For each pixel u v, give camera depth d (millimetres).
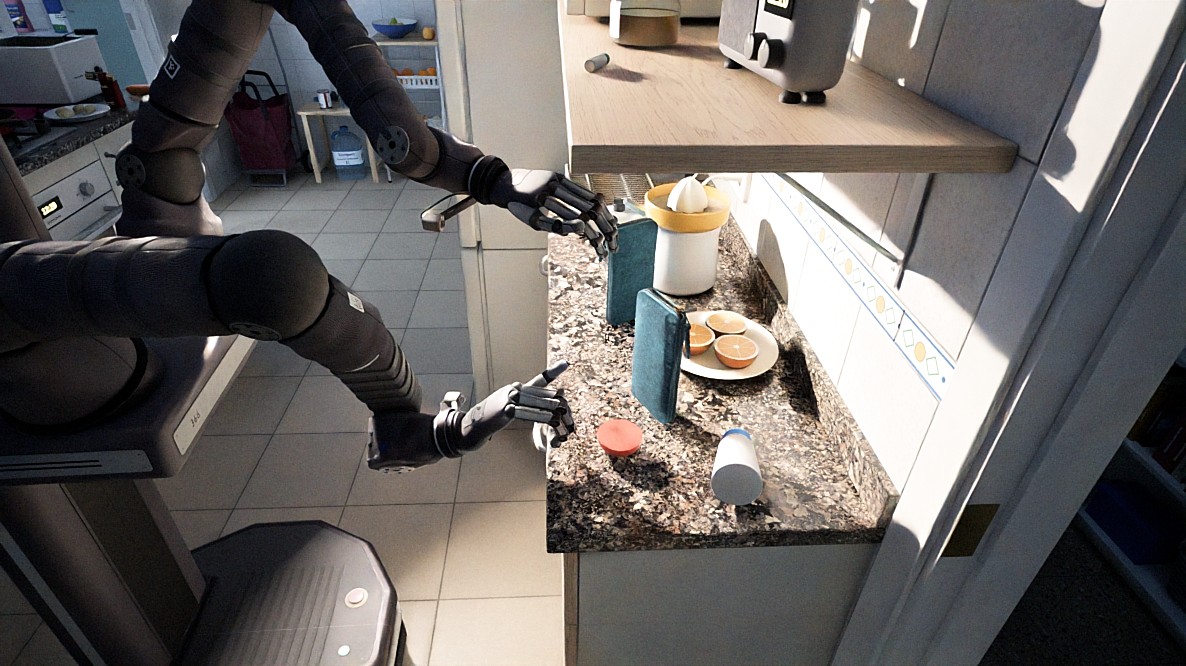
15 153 1854
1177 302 503
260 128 3878
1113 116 441
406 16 3963
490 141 1710
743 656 926
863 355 825
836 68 617
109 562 1088
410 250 3390
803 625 889
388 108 788
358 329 632
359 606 1383
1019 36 541
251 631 1331
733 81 725
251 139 3925
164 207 957
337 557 1487
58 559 994
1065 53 493
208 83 907
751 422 932
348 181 4226
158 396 806
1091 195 462
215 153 3956
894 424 751
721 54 862
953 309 637
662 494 814
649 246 1094
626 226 1048
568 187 805
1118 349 512
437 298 2978
